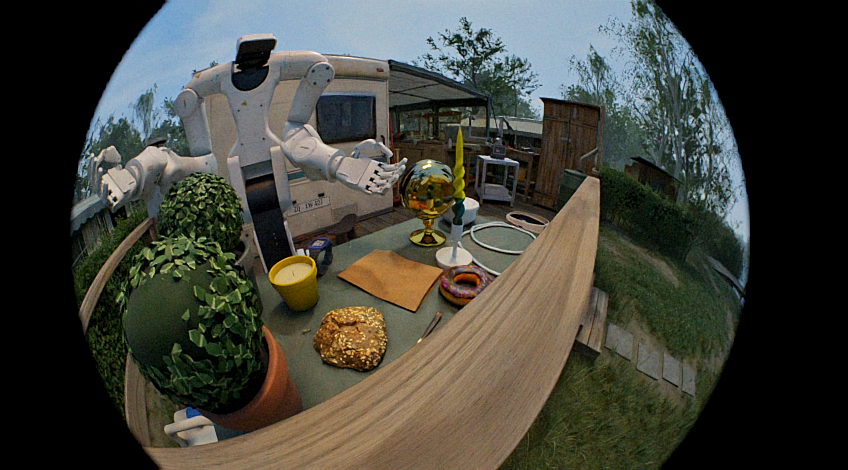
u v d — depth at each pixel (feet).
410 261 1.587
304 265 1.196
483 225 2.137
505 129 20.507
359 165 1.411
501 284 0.562
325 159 1.348
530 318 0.441
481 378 0.323
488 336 0.410
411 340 0.977
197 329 0.224
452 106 13.909
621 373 2.998
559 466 1.611
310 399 0.653
